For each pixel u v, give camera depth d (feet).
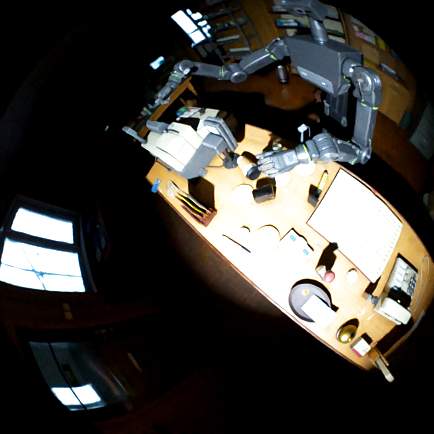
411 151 2.055
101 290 4.288
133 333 3.775
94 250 5.427
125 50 5.157
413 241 0.745
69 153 8.106
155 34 5.168
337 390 1.235
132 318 4.285
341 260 1.288
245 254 1.806
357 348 0.779
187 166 2.069
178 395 2.302
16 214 2.091
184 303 5.484
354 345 0.833
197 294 5.322
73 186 7.679
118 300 4.159
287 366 3.223
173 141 1.768
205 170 2.349
